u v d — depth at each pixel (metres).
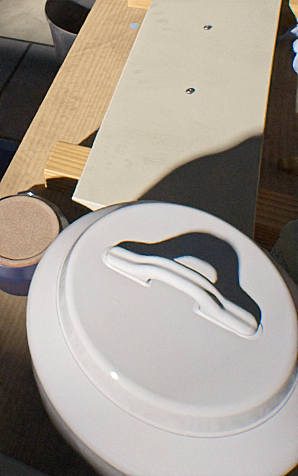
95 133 0.631
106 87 0.687
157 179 0.508
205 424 0.270
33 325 0.334
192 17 0.686
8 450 0.419
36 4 1.985
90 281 0.311
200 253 0.320
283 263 0.398
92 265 0.317
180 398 0.270
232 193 0.494
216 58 0.627
